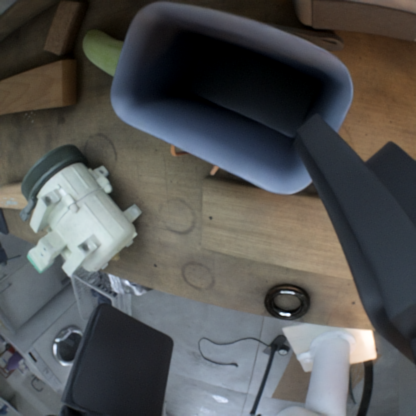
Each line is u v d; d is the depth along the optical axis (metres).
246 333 1.816
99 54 0.321
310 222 0.355
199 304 1.852
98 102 0.421
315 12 0.180
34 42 0.414
